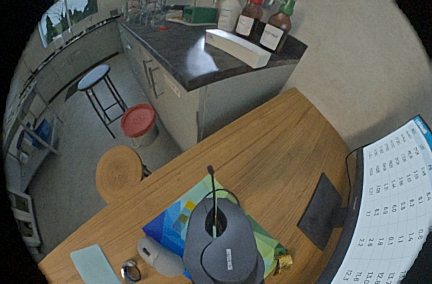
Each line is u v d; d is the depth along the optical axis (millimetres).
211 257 72
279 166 334
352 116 398
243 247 83
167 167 274
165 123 875
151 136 973
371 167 194
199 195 261
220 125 479
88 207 606
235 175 299
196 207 136
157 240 193
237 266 65
